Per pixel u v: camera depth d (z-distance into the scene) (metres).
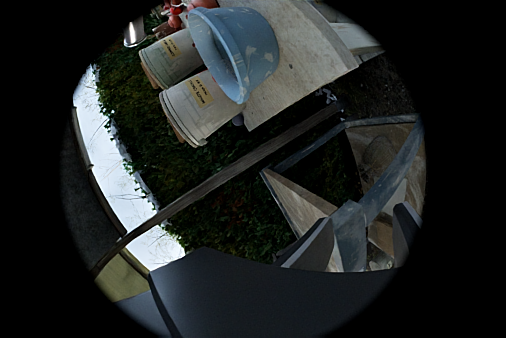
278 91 0.260
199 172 0.973
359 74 0.563
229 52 0.130
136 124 0.876
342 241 0.204
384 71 0.388
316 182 1.245
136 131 0.871
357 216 0.199
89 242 0.500
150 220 0.784
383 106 0.535
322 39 0.095
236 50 0.130
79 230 0.460
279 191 0.634
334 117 1.048
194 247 1.109
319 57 0.119
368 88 0.568
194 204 1.011
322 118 0.795
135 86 0.835
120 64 0.762
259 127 0.992
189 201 0.791
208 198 1.024
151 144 0.920
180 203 0.788
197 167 0.996
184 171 0.995
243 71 0.154
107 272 0.582
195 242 1.117
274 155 1.051
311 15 0.084
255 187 1.014
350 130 0.731
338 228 0.197
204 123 0.461
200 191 0.789
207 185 0.788
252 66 0.163
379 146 0.476
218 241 1.113
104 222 0.710
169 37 0.377
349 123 0.725
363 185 0.845
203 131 0.486
